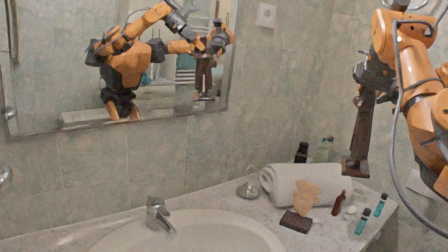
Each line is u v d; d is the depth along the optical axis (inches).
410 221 38.40
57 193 26.42
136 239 28.11
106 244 26.32
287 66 42.96
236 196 39.69
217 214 34.46
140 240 28.28
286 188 36.86
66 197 27.27
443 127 9.99
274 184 37.67
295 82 45.66
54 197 26.29
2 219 22.92
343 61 46.29
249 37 36.04
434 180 11.66
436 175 11.75
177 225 31.56
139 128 30.63
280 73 42.45
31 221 25.09
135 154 31.41
